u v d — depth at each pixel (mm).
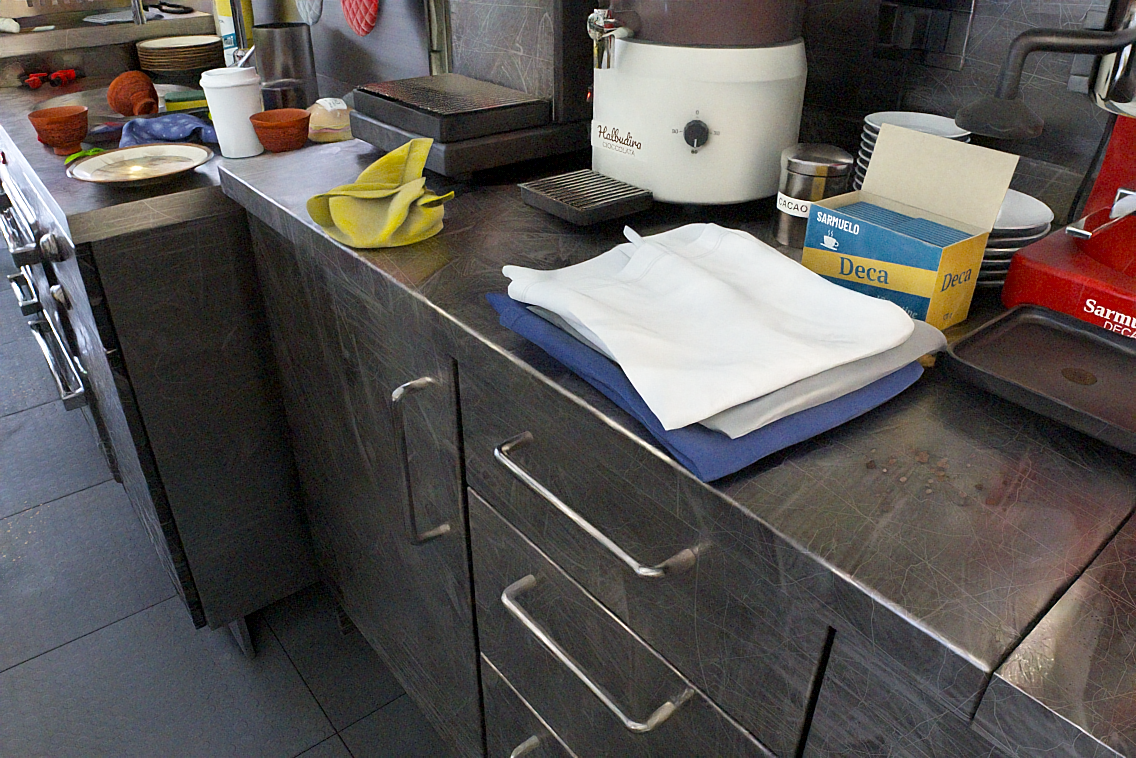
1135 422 502
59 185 1110
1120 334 583
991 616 383
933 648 377
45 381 2348
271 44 1423
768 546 447
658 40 800
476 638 925
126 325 1103
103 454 1771
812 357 517
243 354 1233
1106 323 590
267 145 1178
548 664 776
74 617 1561
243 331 1218
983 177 627
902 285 628
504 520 751
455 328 659
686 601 561
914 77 964
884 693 439
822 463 491
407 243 799
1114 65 466
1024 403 519
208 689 1424
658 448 503
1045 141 870
